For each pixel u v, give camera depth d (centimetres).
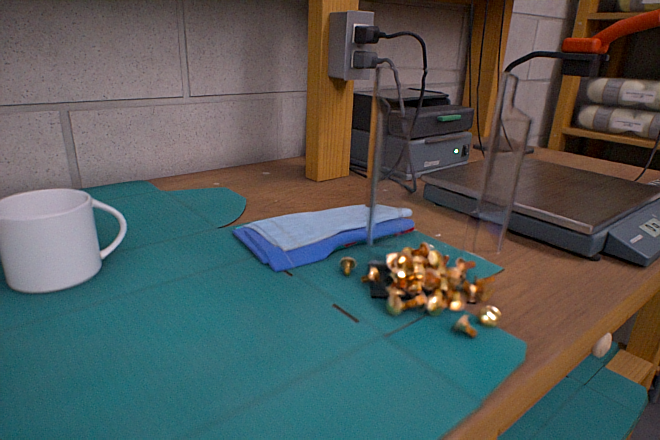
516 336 41.7
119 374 34.8
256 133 94.1
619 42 176.9
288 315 43.0
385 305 45.3
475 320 43.4
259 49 88.5
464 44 128.0
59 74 68.9
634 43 178.6
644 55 176.9
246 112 91.1
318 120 80.2
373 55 72.0
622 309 49.6
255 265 52.2
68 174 74.0
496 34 119.8
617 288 50.8
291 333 40.4
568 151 195.2
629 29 87.6
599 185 71.2
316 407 32.4
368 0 102.1
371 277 48.3
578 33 153.5
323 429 30.6
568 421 84.6
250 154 94.8
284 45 91.7
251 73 89.0
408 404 33.0
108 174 78.0
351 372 36.0
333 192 79.1
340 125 83.5
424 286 46.4
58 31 67.1
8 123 66.8
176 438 29.5
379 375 35.8
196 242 57.4
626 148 188.3
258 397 33.2
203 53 81.8
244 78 88.4
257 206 71.2
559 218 57.6
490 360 37.9
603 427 83.6
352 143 94.7
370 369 36.4
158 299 44.8
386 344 39.5
